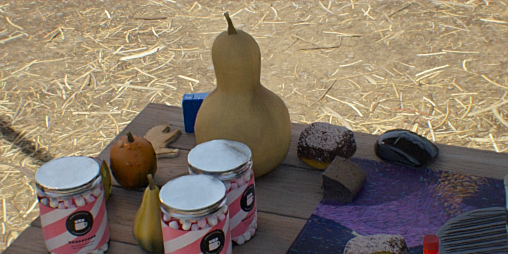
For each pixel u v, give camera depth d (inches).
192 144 90.58
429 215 80.74
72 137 150.20
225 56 82.29
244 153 78.23
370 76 158.51
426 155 85.70
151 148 85.19
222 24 174.73
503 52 161.68
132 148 84.36
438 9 174.14
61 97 159.20
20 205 138.01
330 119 149.78
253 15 176.60
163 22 176.59
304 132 86.34
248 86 83.30
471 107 149.99
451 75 157.27
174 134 91.30
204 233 73.93
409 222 80.21
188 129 91.84
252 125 83.06
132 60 166.92
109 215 83.30
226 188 77.16
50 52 170.65
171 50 168.74
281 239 79.59
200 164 77.44
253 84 83.46
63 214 76.84
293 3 179.18
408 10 174.54
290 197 83.70
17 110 156.98
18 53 171.03
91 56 168.77
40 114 155.69
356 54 164.04
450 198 82.27
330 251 78.06
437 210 81.17
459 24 169.62
